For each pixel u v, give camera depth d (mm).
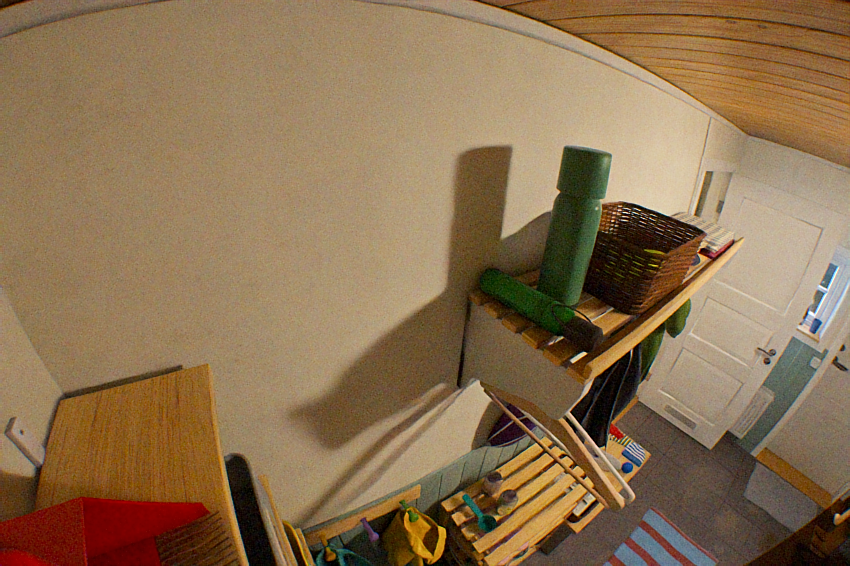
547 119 582
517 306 560
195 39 266
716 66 453
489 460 1156
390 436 743
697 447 2009
